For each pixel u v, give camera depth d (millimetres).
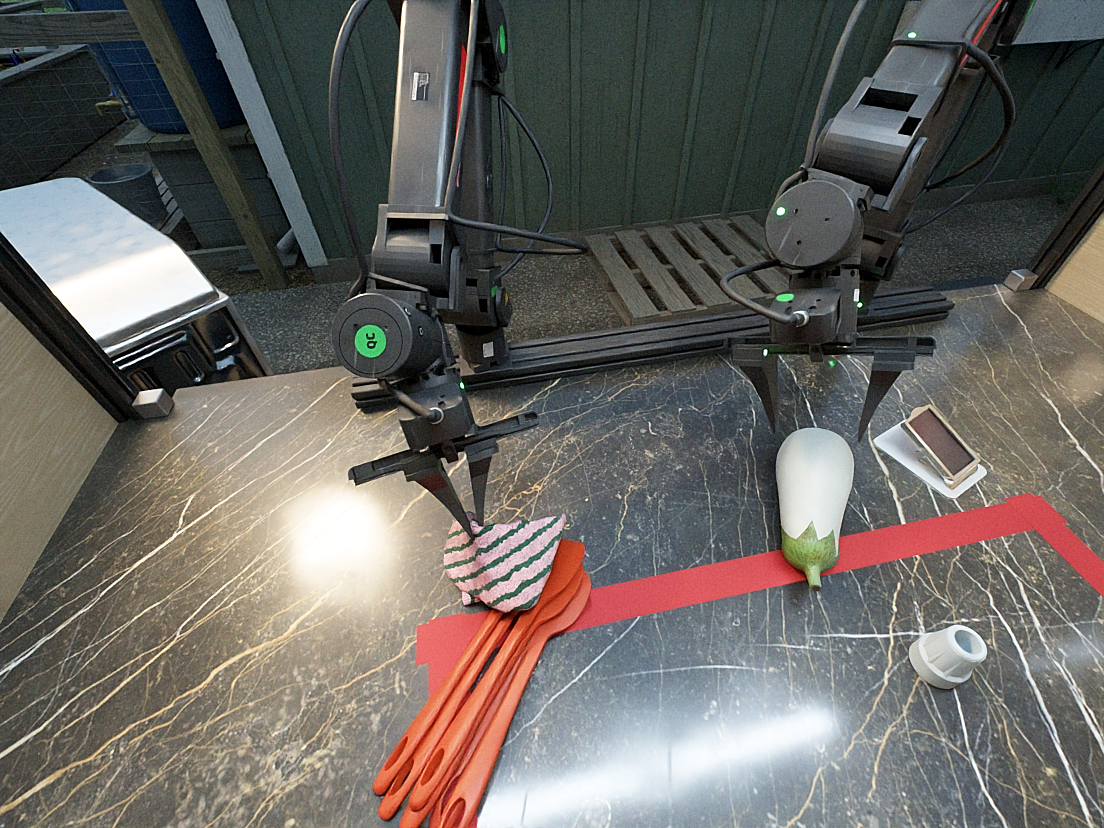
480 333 620
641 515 539
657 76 2295
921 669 419
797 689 417
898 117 376
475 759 370
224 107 2380
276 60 1927
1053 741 389
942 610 463
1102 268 772
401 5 432
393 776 366
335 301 2477
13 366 514
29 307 520
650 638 447
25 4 6548
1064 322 784
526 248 568
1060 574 487
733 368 712
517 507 547
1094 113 2991
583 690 418
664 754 385
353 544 517
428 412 301
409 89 413
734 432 624
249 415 652
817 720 401
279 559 505
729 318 754
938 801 364
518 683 408
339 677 426
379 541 519
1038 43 2608
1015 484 564
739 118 2516
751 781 373
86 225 923
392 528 530
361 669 431
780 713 404
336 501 555
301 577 491
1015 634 447
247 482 575
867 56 2434
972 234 2934
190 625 459
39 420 534
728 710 406
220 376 973
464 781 361
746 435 620
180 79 1904
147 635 453
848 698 412
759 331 724
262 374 1056
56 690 421
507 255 2725
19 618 465
